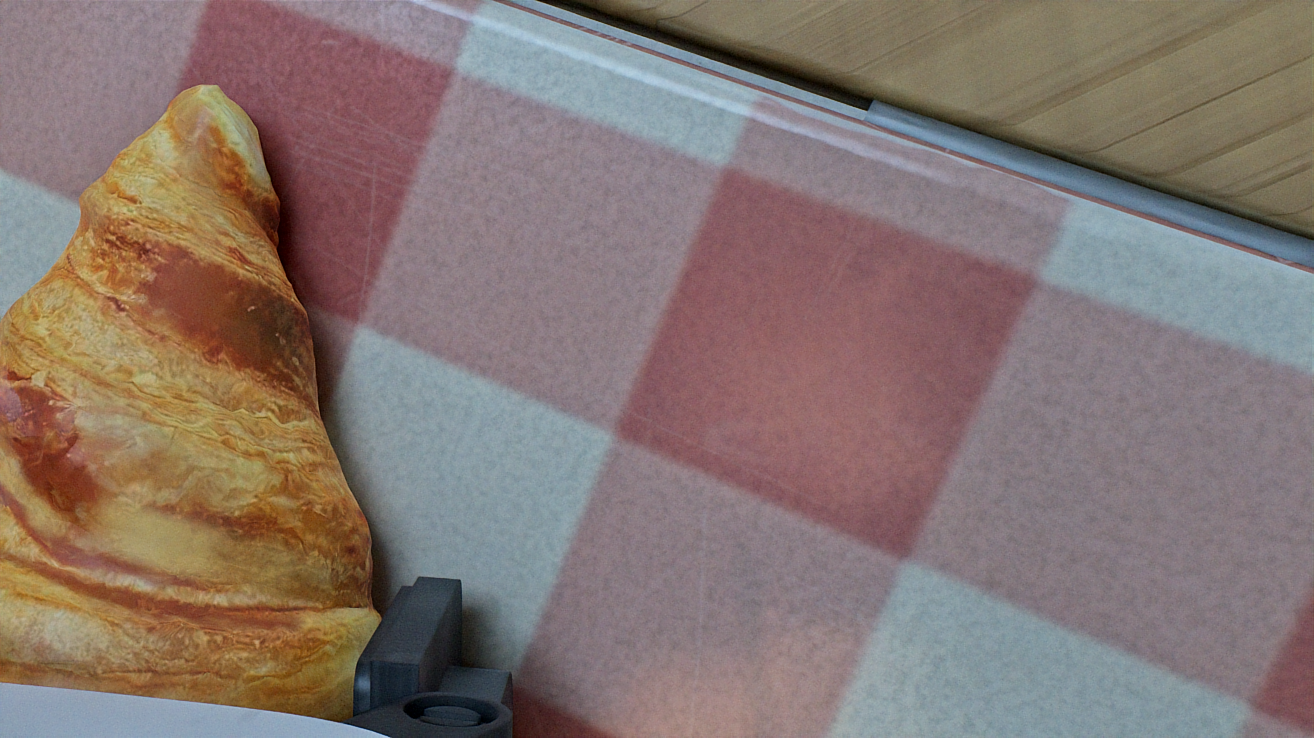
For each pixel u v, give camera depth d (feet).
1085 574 0.653
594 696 0.729
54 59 0.812
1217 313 0.631
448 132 0.738
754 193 0.690
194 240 0.711
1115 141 0.747
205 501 0.687
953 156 0.667
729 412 0.700
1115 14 0.744
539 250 0.726
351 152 0.756
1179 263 0.635
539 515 0.733
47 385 0.706
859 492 0.682
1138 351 0.641
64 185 0.814
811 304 0.685
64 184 0.814
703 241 0.699
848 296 0.679
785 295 0.688
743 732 0.706
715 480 0.704
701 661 0.711
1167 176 0.741
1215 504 0.635
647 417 0.713
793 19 0.794
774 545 0.696
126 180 0.730
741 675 0.705
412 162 0.746
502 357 0.735
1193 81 0.735
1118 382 0.645
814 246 0.683
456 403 0.745
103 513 0.694
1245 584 0.634
